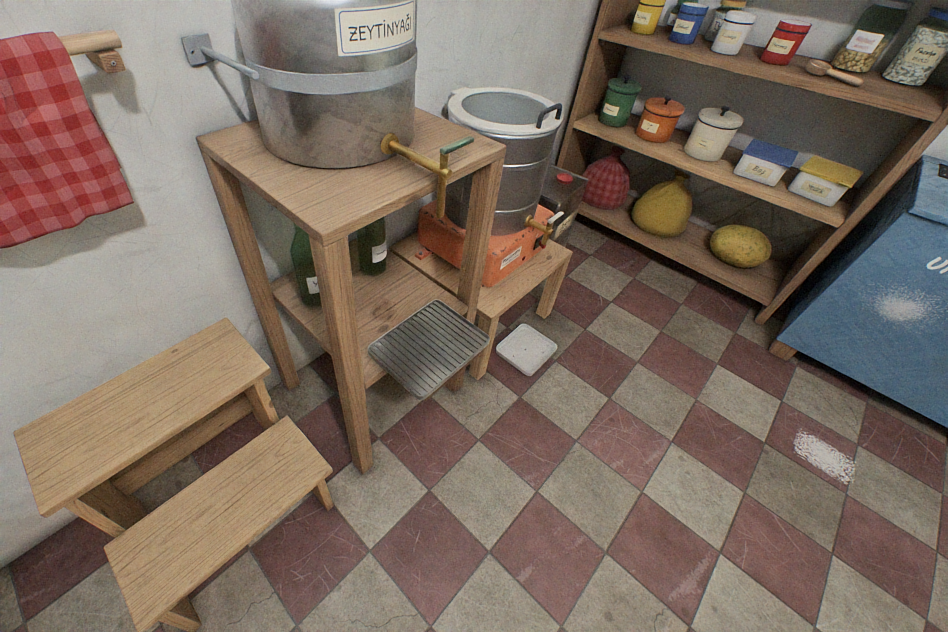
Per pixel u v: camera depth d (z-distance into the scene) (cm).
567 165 186.6
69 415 75.1
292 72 56.7
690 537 102.7
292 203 59.7
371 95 60.7
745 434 123.3
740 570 98.1
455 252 119.6
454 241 117.6
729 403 130.8
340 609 89.9
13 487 84.6
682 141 159.5
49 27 54.5
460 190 108.1
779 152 136.2
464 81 118.0
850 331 125.3
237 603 89.8
